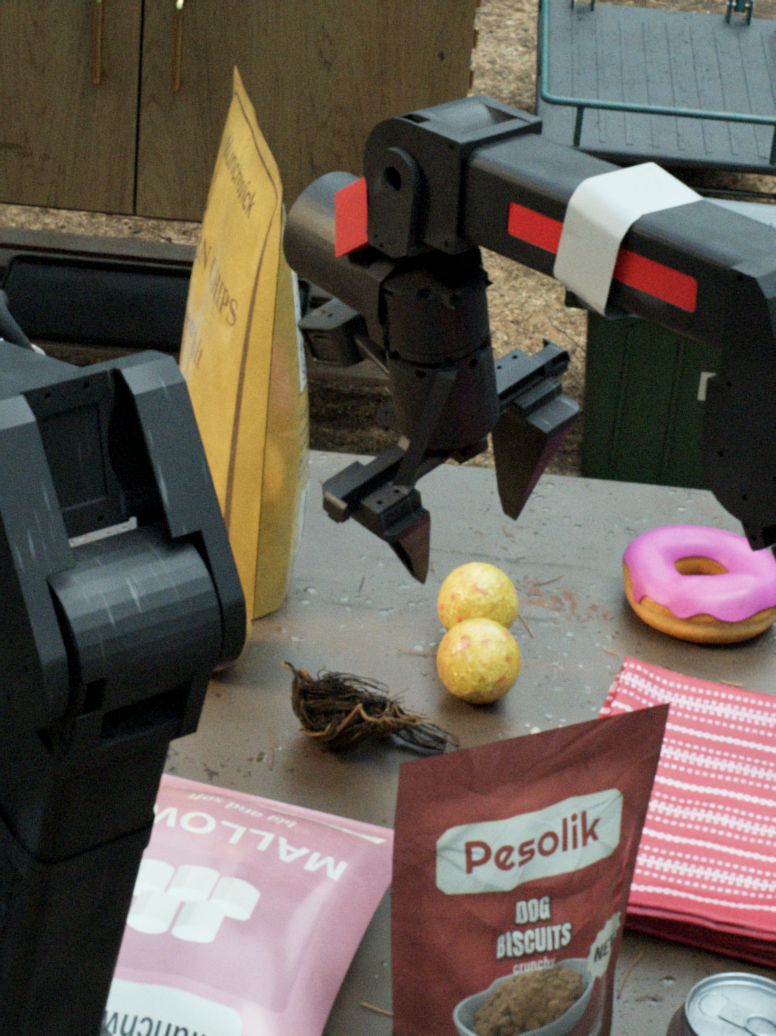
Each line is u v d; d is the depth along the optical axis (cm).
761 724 152.8
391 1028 129.4
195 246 407.9
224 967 123.3
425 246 133.3
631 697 153.2
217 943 124.2
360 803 145.5
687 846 142.1
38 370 96.8
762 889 138.9
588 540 172.5
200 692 95.2
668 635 162.9
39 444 91.5
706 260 118.6
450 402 138.7
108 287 391.6
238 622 94.6
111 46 342.7
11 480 90.7
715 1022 113.8
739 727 152.5
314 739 148.6
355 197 136.4
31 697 91.2
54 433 93.7
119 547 93.8
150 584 92.8
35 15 341.8
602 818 121.6
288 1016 122.2
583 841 121.3
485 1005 121.1
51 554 91.0
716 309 118.8
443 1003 120.9
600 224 122.9
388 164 132.2
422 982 120.7
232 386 155.4
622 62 479.2
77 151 349.5
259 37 340.4
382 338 138.0
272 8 338.6
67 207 353.2
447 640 153.7
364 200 135.5
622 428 373.0
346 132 345.0
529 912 120.9
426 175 131.2
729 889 138.9
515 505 149.2
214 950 123.9
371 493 140.1
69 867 98.2
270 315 152.1
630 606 165.6
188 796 135.2
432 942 119.8
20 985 101.9
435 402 138.0
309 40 340.0
